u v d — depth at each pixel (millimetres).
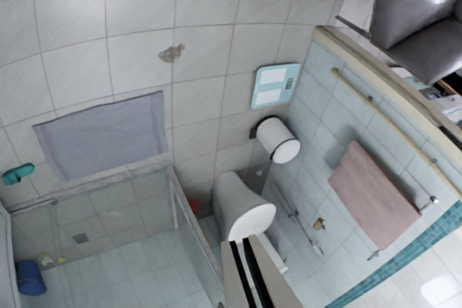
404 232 1422
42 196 1221
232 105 1670
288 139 1816
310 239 2124
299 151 2028
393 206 1332
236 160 2105
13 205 1097
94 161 1326
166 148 1592
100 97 1112
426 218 1286
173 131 1547
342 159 1541
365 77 1366
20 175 1022
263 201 1915
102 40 933
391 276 1572
